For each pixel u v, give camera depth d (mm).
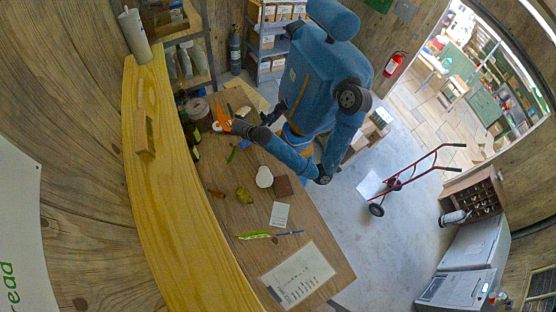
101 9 358
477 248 1062
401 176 2031
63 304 64
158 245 338
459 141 2599
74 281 103
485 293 528
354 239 1629
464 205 1514
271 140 642
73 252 129
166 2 939
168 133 471
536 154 555
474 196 1362
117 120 445
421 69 3332
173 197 395
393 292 1359
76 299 88
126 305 170
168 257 330
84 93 274
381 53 2248
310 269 742
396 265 1507
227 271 337
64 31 172
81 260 137
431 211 1839
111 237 237
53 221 116
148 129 436
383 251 1581
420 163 2172
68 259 114
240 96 1170
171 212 378
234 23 1879
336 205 1781
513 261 608
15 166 68
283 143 659
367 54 2483
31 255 56
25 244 53
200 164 926
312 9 514
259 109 1929
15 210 54
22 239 51
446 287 1039
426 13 1323
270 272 721
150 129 455
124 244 267
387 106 2607
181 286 305
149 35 796
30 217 76
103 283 154
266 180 843
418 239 1655
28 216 73
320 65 642
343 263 768
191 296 298
